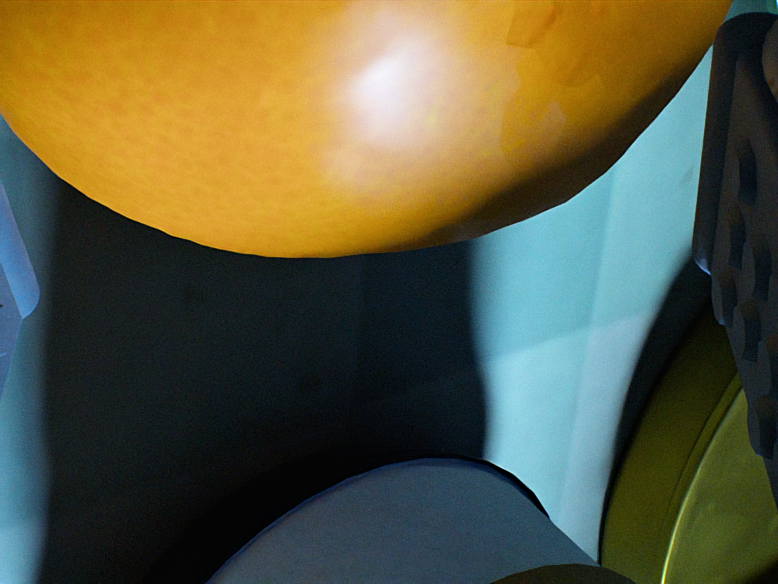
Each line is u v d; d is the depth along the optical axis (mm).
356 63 75
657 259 186
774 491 64
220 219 87
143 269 132
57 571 140
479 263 163
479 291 165
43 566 139
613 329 186
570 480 194
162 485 145
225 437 148
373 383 159
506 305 169
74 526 139
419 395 166
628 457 198
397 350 160
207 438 146
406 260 155
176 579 140
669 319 194
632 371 193
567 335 180
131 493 142
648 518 196
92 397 134
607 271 180
